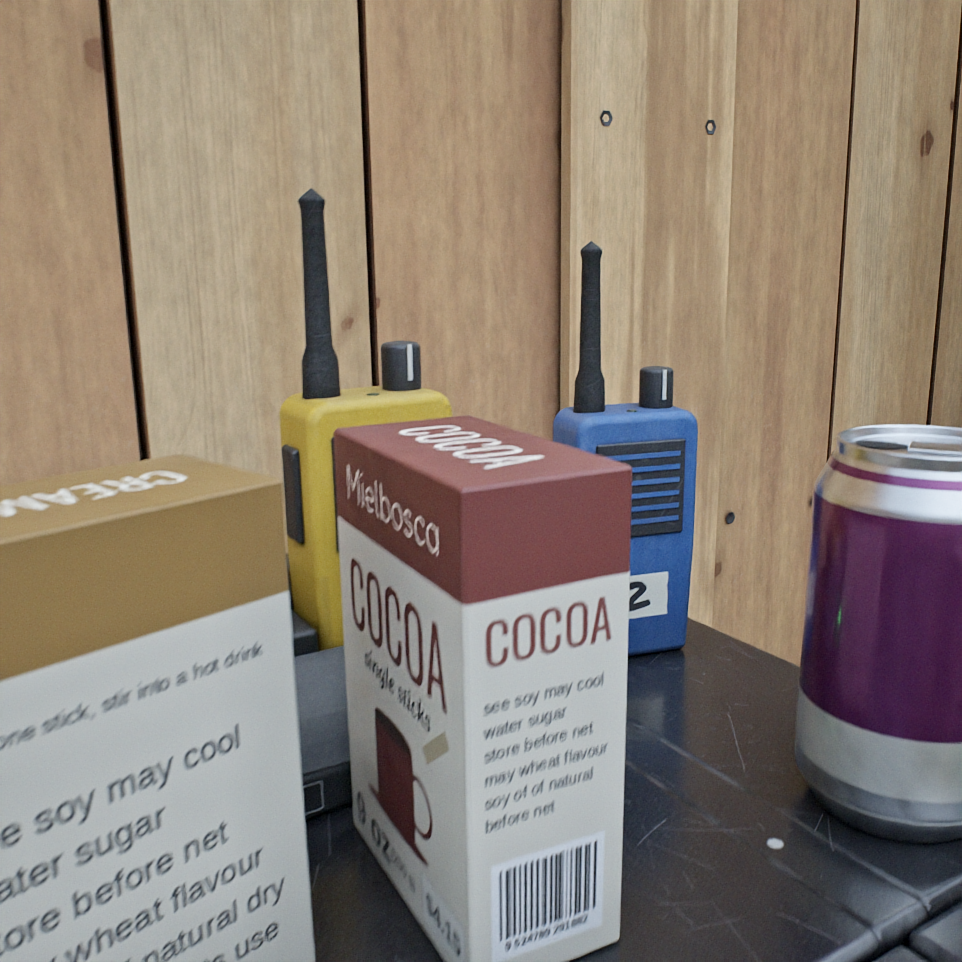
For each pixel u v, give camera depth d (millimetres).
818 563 287
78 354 469
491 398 601
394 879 268
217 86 478
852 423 794
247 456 524
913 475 260
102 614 181
